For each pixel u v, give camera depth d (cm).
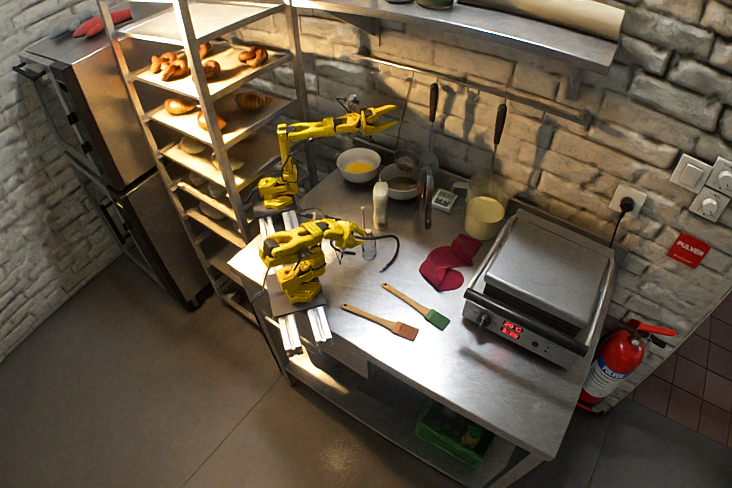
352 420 170.4
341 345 105.0
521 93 101.4
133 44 122.8
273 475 153.3
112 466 150.9
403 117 120.1
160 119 126.0
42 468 145.2
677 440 150.3
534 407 84.0
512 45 70.1
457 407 86.1
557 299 83.1
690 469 139.7
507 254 92.3
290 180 120.3
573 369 89.7
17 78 144.8
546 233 96.6
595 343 94.0
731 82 65.7
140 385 180.0
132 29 106.7
